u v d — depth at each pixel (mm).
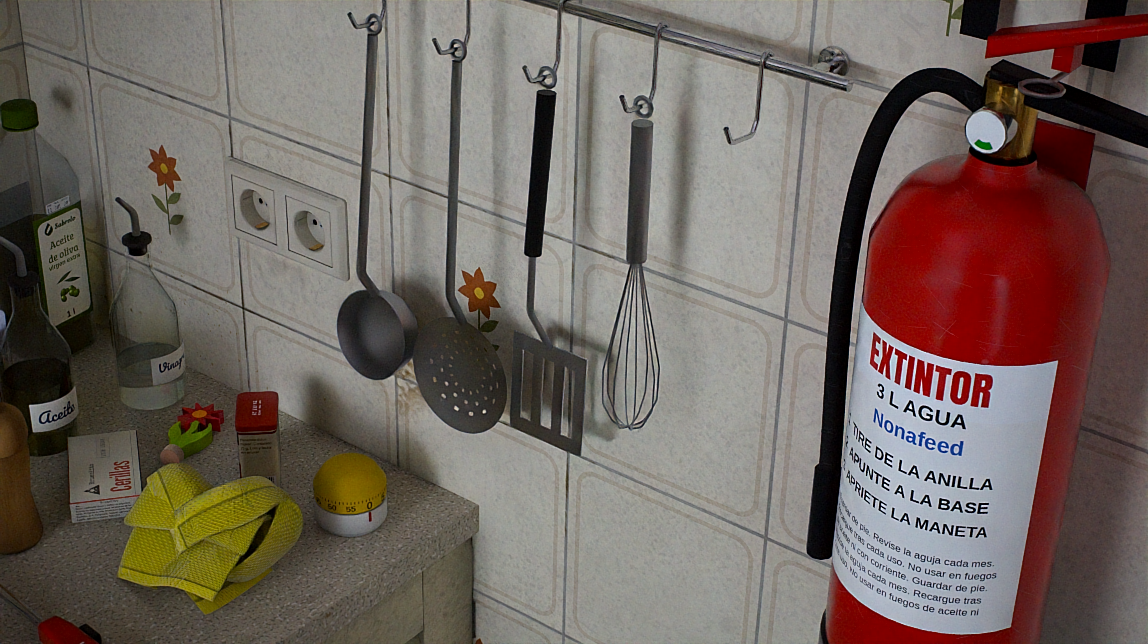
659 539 1524
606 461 1528
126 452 1672
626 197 1403
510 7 1403
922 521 1126
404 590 1609
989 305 1045
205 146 1702
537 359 1469
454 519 1631
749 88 1292
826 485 1233
